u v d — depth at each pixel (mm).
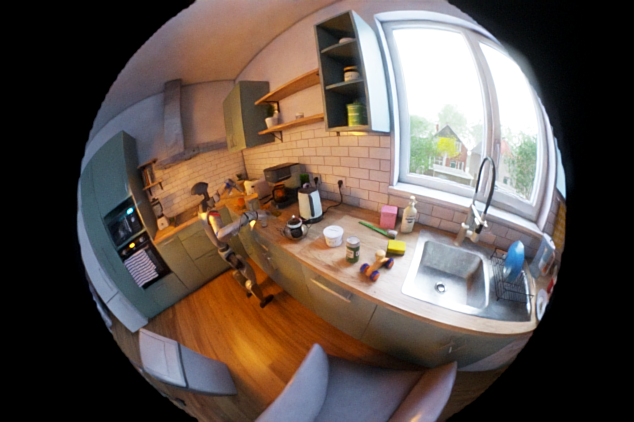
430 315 336
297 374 319
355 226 898
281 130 1287
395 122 690
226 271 1705
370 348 817
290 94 1004
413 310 378
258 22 421
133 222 617
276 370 666
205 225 797
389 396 234
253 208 1016
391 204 923
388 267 570
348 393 305
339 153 1018
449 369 173
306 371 336
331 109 642
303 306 1285
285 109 1144
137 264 607
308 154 1208
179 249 1117
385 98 598
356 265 626
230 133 1343
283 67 913
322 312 965
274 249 953
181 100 975
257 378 562
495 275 324
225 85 1379
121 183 432
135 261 589
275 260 1057
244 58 972
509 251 276
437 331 332
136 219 650
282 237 864
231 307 1213
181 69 545
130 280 491
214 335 855
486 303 249
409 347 486
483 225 344
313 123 1040
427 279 641
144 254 701
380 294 474
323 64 502
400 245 643
